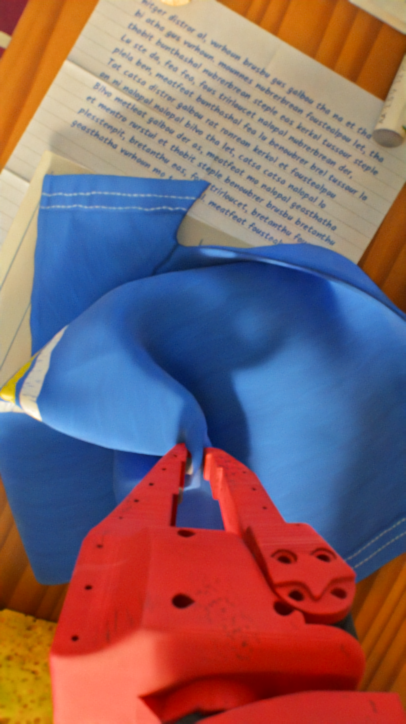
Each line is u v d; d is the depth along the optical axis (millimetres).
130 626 99
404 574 243
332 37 237
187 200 211
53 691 105
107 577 116
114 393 185
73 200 223
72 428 188
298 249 208
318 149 238
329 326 214
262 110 237
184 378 214
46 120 237
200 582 108
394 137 225
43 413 188
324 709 93
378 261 239
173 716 99
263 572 117
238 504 155
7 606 243
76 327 199
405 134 227
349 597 110
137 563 114
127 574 113
